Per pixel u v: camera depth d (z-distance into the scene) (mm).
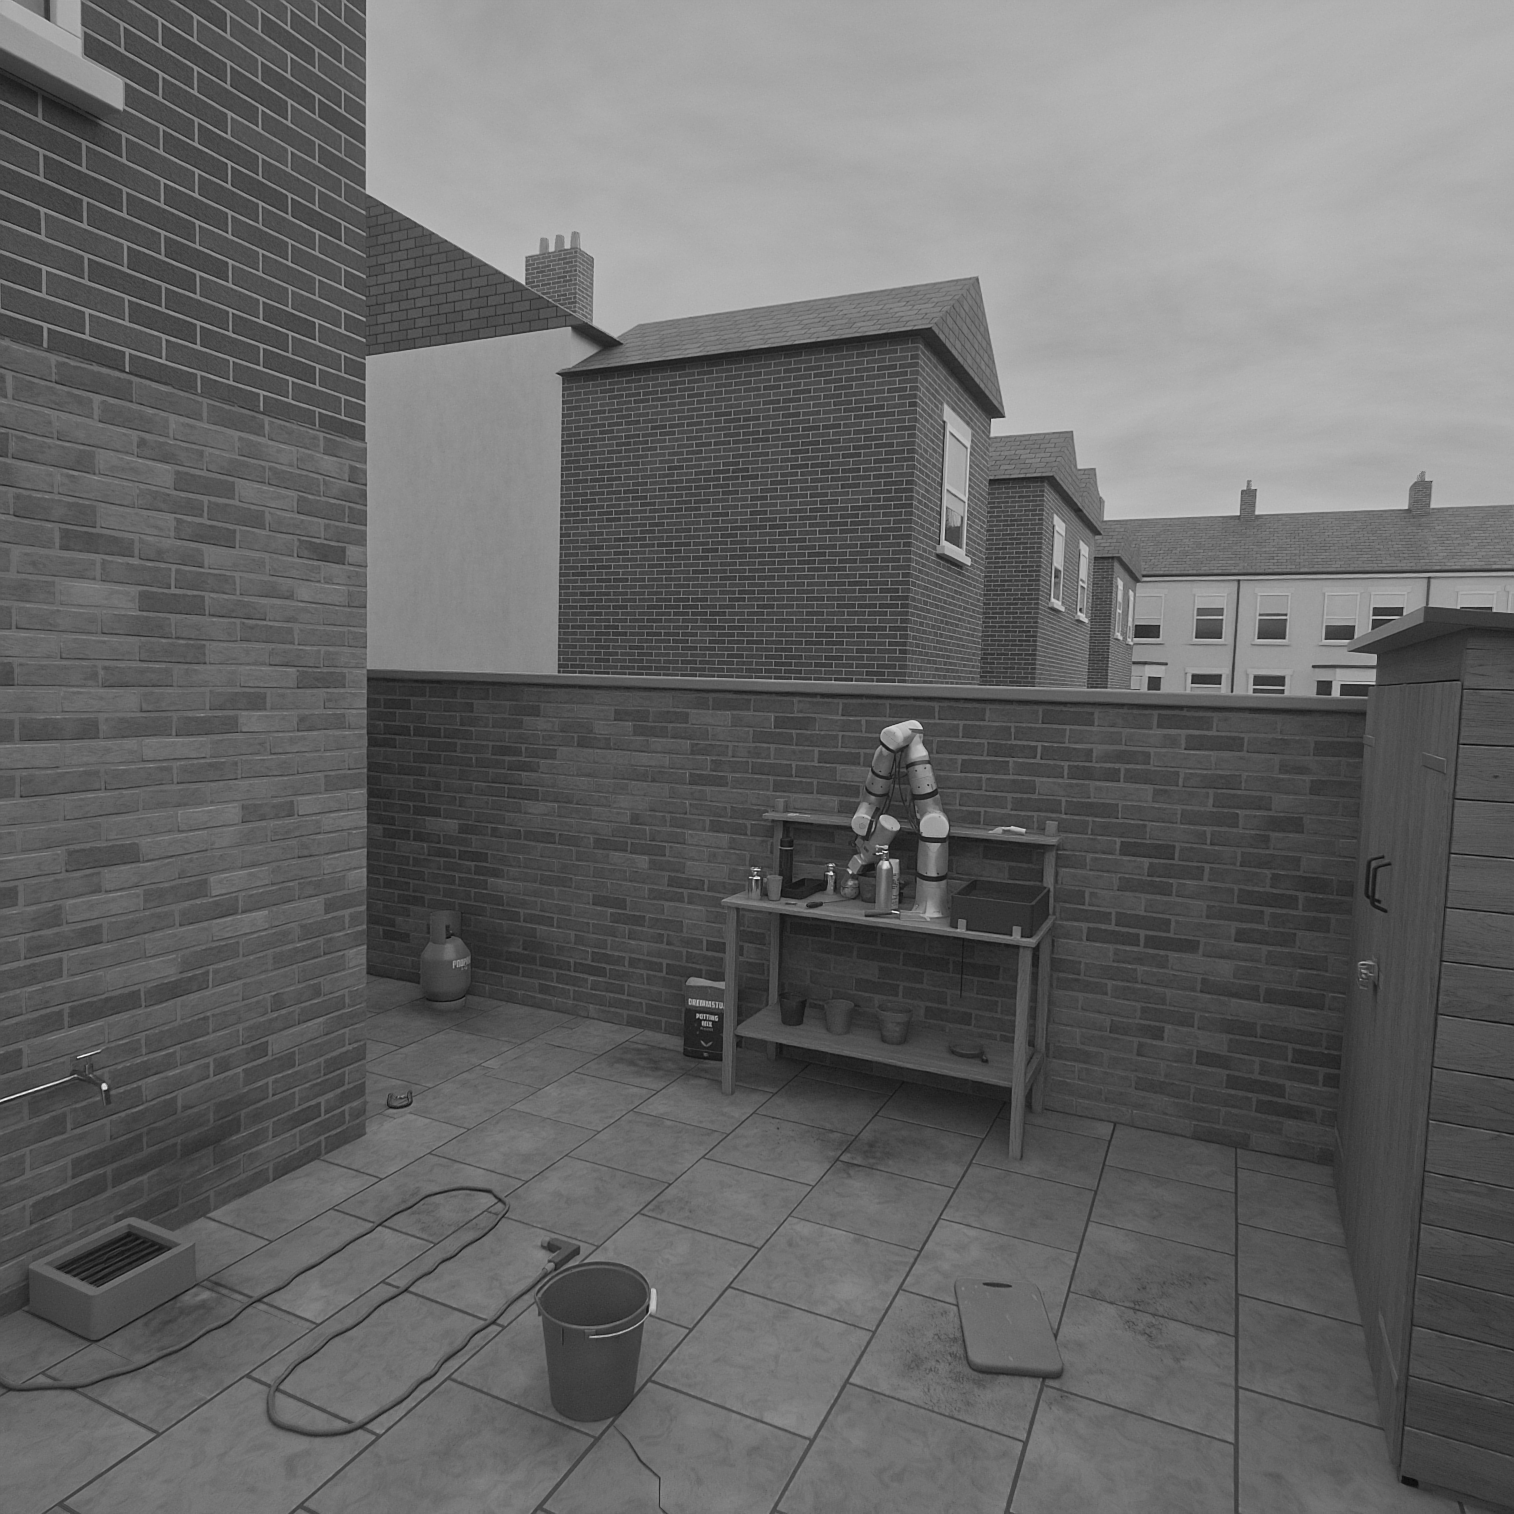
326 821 3692
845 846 4715
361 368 3715
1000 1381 2654
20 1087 2796
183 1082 3237
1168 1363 2746
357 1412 2475
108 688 2953
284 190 3382
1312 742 3883
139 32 2921
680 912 5108
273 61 3317
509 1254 3169
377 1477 2279
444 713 5690
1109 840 4214
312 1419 2450
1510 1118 2209
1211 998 4080
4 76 2617
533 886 5489
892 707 4580
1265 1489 2320
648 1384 2606
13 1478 2245
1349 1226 3238
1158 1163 3911
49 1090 2866
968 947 4492
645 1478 2299
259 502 3365
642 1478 2299
